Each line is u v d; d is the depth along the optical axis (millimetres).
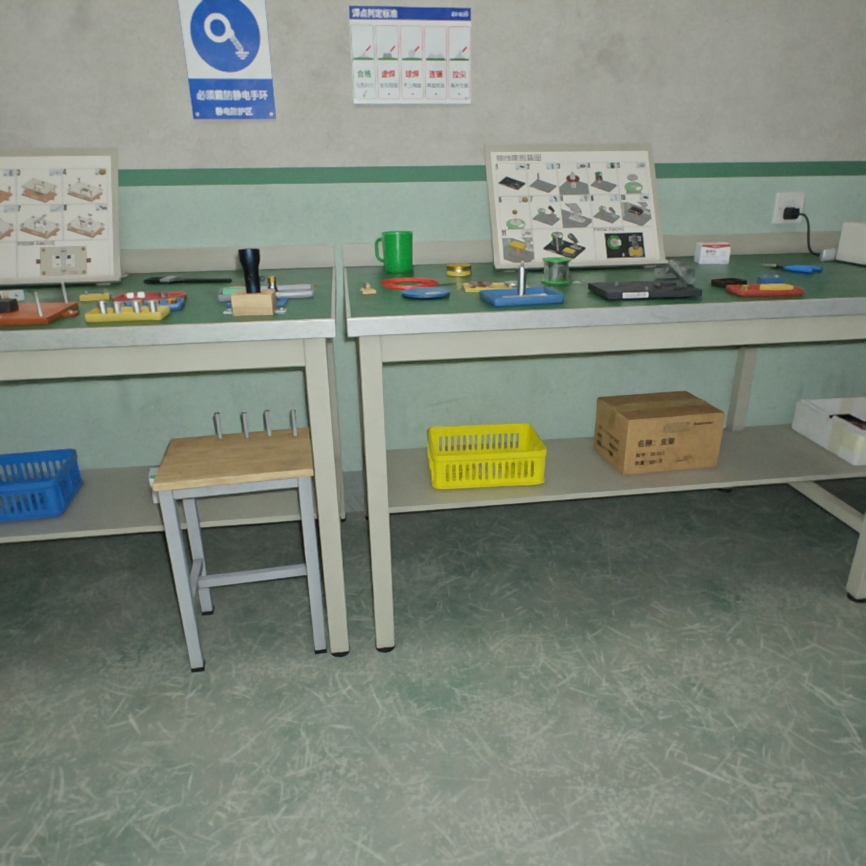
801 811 1096
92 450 1892
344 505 1997
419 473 1828
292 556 1842
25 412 1827
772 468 1832
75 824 1090
